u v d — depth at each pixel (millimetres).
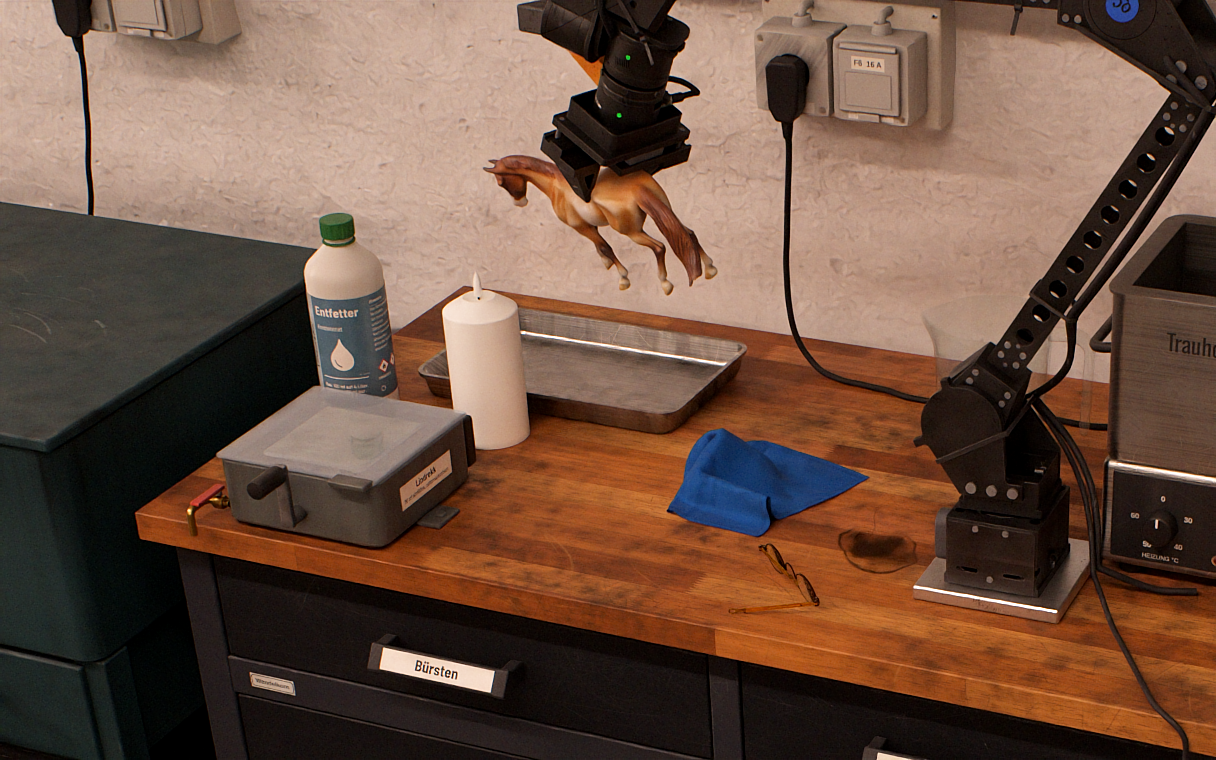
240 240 2752
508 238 2805
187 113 2918
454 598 2243
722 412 2521
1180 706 2016
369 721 2407
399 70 2751
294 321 2652
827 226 2653
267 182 2904
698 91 2126
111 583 2449
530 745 2337
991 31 2465
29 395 2400
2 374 2445
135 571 2481
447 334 2404
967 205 2576
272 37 2820
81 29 2768
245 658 2434
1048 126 2483
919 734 2147
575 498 2359
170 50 2881
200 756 2726
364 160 2835
